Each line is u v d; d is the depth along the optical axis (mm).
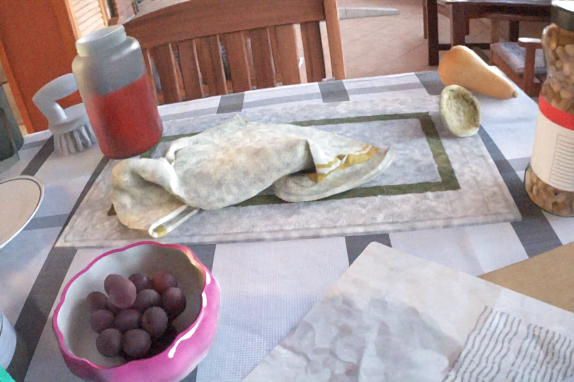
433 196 422
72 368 261
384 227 399
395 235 395
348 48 4012
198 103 707
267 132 494
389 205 423
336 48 921
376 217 412
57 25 1480
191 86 1000
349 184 438
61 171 602
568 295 293
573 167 332
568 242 342
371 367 287
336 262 380
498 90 558
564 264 319
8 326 301
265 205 454
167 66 985
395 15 4831
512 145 480
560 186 349
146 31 947
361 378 282
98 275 346
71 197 537
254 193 451
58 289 400
